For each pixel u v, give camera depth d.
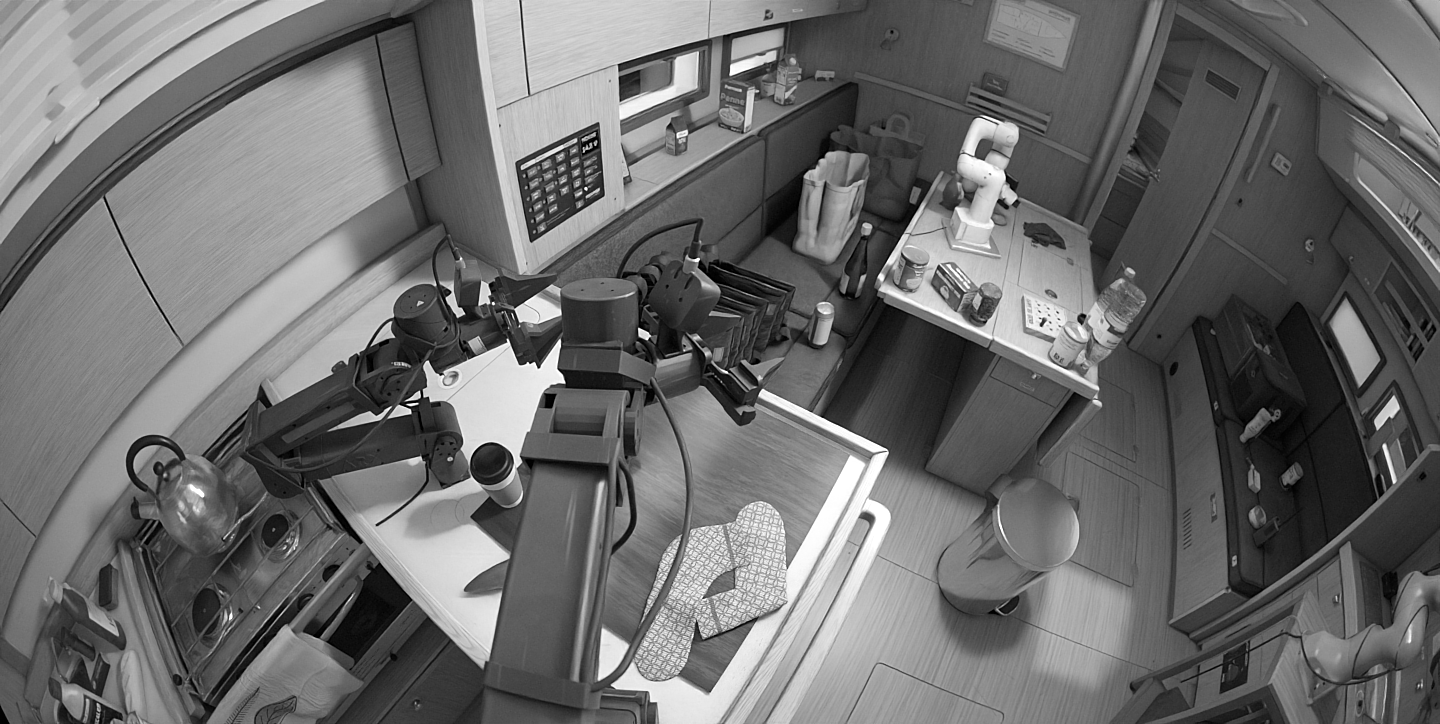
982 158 2.375
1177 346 2.221
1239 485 1.262
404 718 0.838
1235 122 1.452
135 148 0.341
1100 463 1.880
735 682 0.559
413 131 0.862
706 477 0.771
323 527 0.634
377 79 0.726
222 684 0.399
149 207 0.396
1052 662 1.287
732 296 1.082
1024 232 1.784
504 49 0.752
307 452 0.527
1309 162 1.188
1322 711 0.324
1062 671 1.258
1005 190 1.692
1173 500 1.716
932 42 2.129
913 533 1.658
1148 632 1.306
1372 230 0.888
